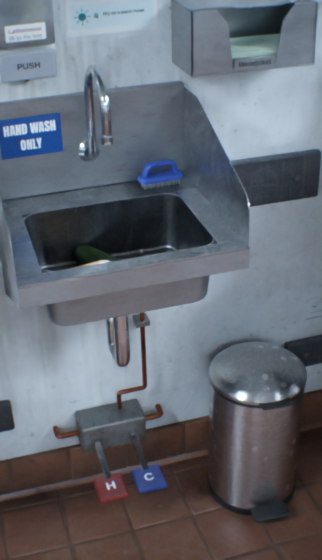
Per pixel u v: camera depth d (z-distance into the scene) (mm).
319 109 1757
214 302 1937
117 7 1507
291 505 1991
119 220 1621
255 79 1674
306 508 1979
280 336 2059
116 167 1655
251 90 1684
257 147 1758
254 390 1778
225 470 1924
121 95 1579
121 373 1960
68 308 1401
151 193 1625
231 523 1944
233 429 1838
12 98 1537
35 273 1344
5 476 2001
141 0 1514
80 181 1646
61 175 1626
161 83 1604
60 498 2036
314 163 1798
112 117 1597
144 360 1915
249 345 1924
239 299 1956
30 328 1814
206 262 1394
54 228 1586
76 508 2003
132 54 1566
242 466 1884
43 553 1872
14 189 1610
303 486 2050
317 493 2023
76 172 1633
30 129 1556
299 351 2076
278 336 2056
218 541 1894
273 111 1725
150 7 1526
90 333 1872
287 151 1787
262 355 1871
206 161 1554
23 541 1907
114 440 1950
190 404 2082
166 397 2044
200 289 1470
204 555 1857
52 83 1546
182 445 2135
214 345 2006
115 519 1968
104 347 1905
